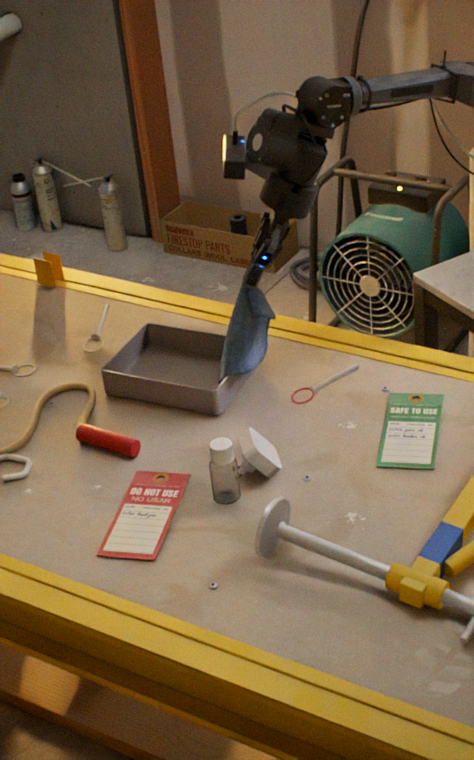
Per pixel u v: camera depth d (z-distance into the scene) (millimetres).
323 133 1824
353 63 3343
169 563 1686
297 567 1655
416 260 3285
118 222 4114
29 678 2569
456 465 1798
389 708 1444
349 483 1788
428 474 1787
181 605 1617
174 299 2265
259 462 1789
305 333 2127
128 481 1841
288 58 3733
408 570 1572
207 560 1683
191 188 4171
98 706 2490
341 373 1974
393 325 3470
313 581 1630
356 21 3559
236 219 4035
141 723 2443
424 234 3346
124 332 2190
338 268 3516
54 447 1929
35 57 4075
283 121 1785
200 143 4060
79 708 2490
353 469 1813
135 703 2487
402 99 1860
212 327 2175
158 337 2123
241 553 1688
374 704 1451
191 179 4153
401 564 1585
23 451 1928
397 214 3369
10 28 4007
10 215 4474
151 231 4223
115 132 4054
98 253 4169
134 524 1753
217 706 1598
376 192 3424
